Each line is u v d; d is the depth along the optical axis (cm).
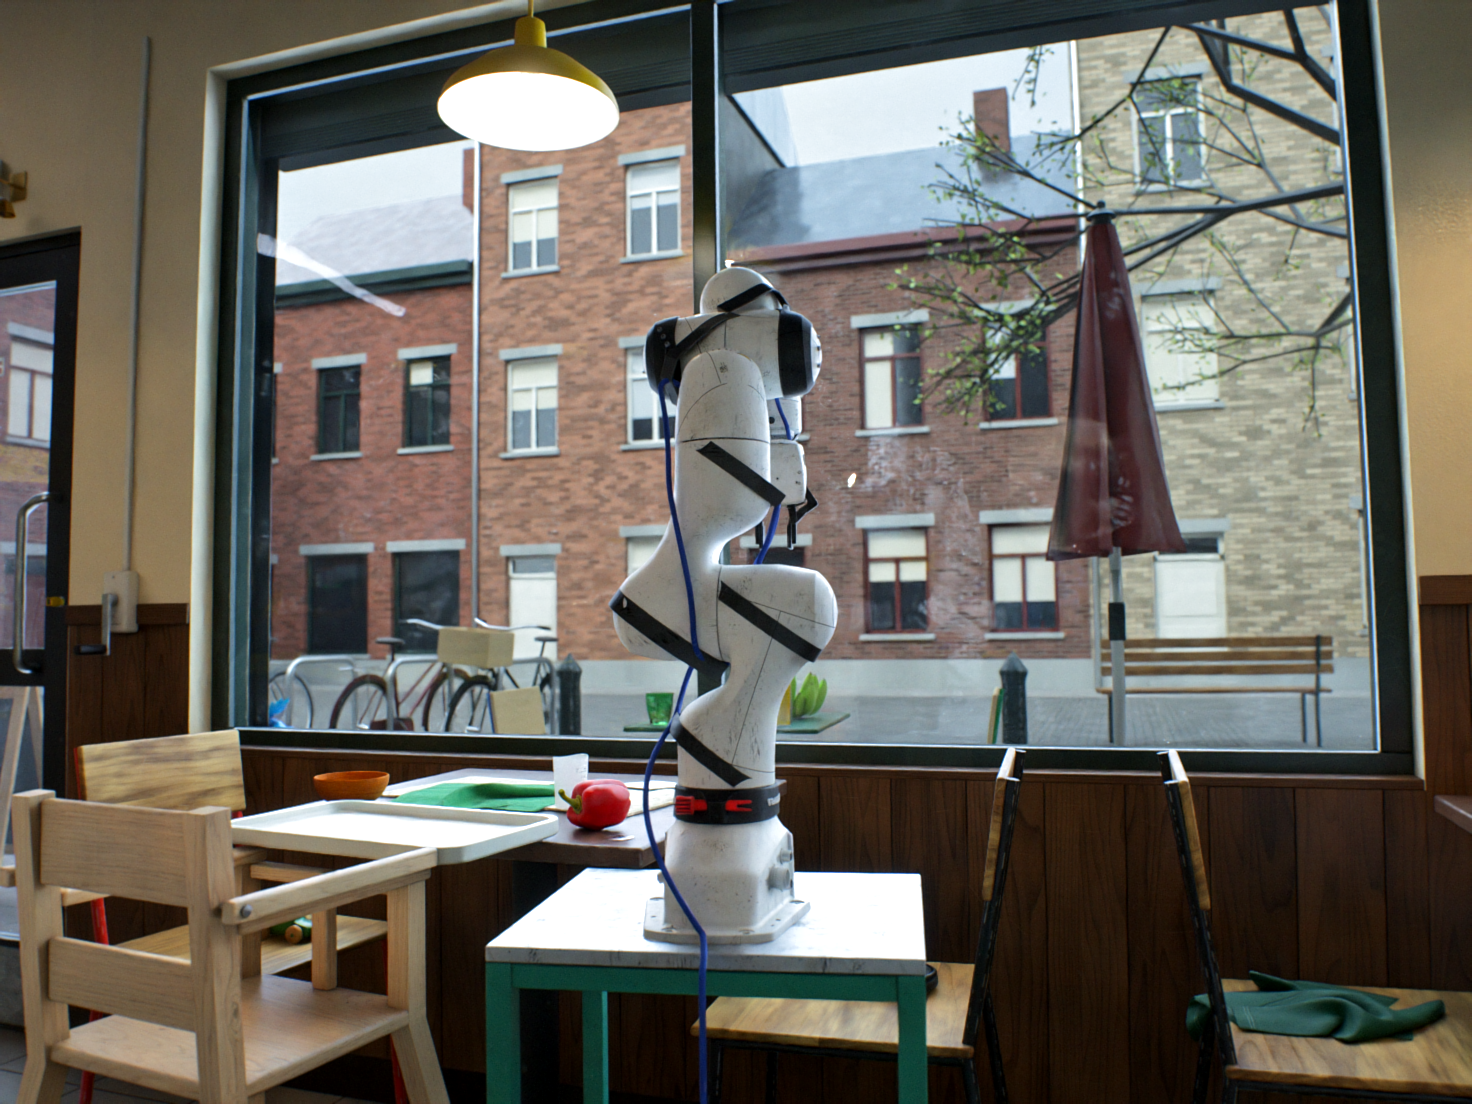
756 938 115.3
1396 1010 159.2
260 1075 116.5
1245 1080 144.2
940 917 212.8
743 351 137.0
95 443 286.6
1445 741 187.8
